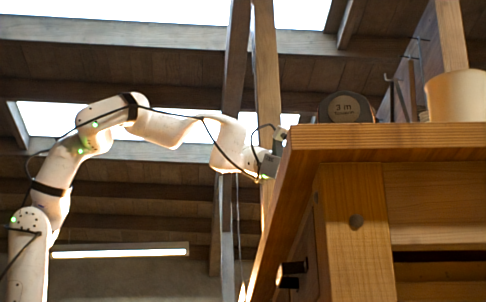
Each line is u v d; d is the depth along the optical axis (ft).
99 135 7.537
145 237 28.829
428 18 7.787
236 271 29.343
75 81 18.760
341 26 16.179
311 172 3.832
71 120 20.837
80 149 7.713
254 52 10.368
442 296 3.680
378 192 3.685
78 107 20.176
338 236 3.602
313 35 16.667
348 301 3.500
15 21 16.450
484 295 3.691
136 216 26.775
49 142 21.559
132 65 18.060
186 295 28.950
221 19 16.516
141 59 17.817
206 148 21.709
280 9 16.147
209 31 16.586
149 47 16.422
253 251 29.427
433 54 7.645
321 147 3.607
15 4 16.266
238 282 29.204
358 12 15.385
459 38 7.609
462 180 3.739
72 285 28.893
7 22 16.433
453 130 3.667
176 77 18.488
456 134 3.660
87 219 26.662
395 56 16.580
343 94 3.840
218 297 28.977
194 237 28.699
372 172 3.718
